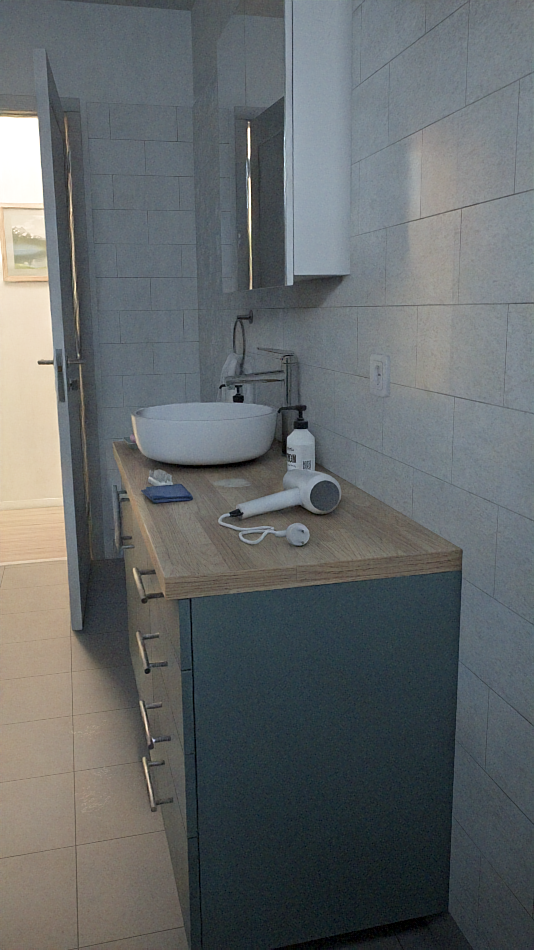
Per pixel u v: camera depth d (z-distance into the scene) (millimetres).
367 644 1282
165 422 1885
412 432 1456
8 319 4592
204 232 3396
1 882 1658
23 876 1675
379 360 1562
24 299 4592
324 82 1627
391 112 1459
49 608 3190
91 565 3724
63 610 3167
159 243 3583
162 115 3480
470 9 1167
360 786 1333
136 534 1939
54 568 3688
